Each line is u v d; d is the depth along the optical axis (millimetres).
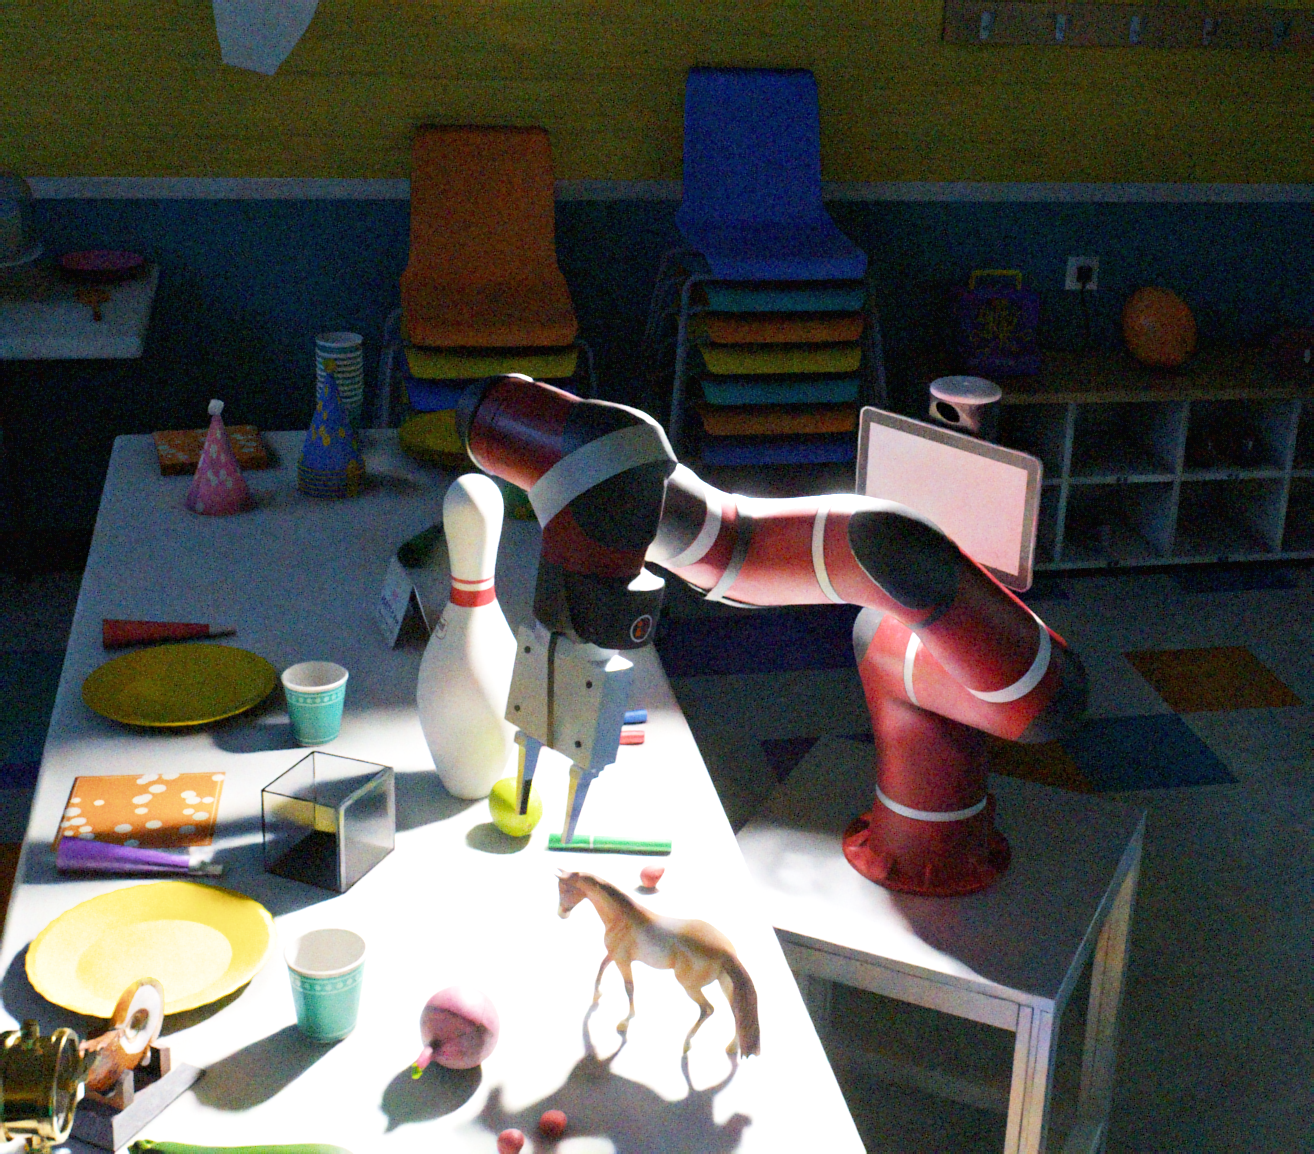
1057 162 4919
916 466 2328
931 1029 3129
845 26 4684
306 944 1849
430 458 3261
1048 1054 2210
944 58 4766
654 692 2545
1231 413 5218
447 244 4462
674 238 4744
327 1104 1741
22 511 4510
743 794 3809
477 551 2168
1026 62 4819
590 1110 1753
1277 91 5002
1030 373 4833
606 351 4790
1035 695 2098
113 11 4287
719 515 1878
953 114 4815
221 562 2866
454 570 2186
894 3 4695
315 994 1798
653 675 2592
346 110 4469
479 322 4191
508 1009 1887
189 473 3197
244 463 3222
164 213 4443
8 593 4499
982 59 4790
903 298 4933
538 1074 1797
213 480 3029
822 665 4376
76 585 4562
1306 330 4998
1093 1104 2725
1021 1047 2221
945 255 4924
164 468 3181
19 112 4304
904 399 5018
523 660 1635
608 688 1579
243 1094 1748
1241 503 5174
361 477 3160
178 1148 1623
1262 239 5121
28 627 4336
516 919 2033
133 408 4561
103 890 2042
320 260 4558
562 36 4533
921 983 2250
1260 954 3383
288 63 4407
